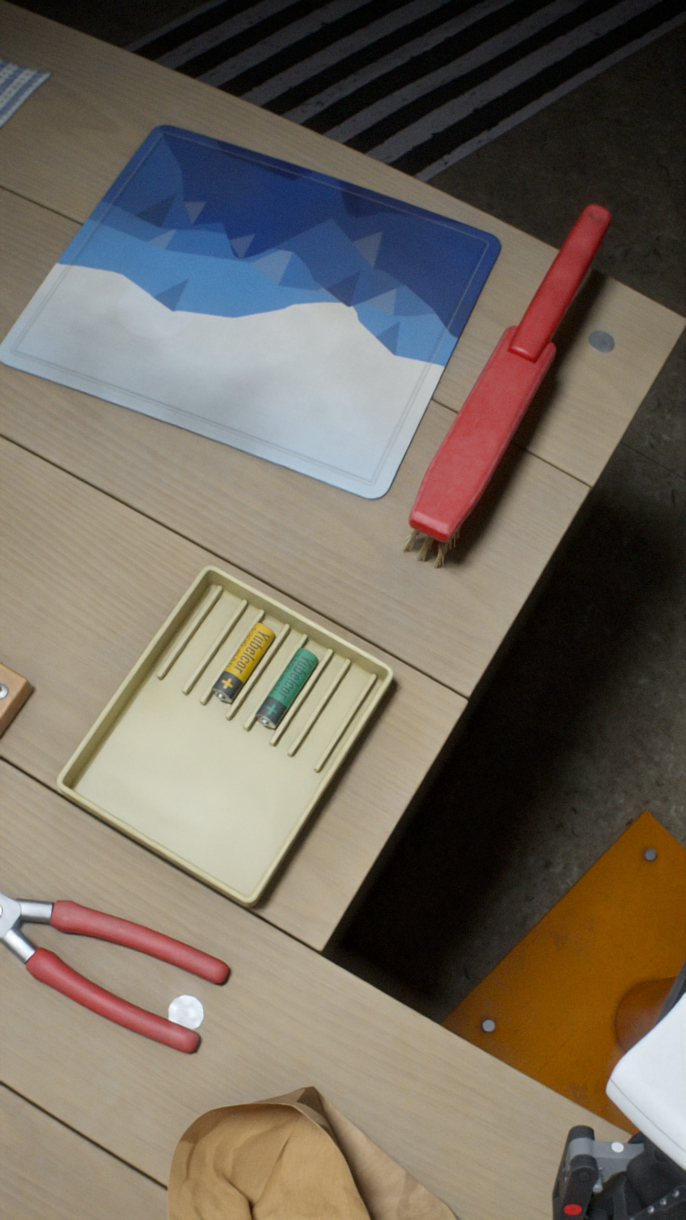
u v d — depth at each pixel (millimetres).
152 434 660
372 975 1450
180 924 579
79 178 714
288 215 715
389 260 710
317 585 641
